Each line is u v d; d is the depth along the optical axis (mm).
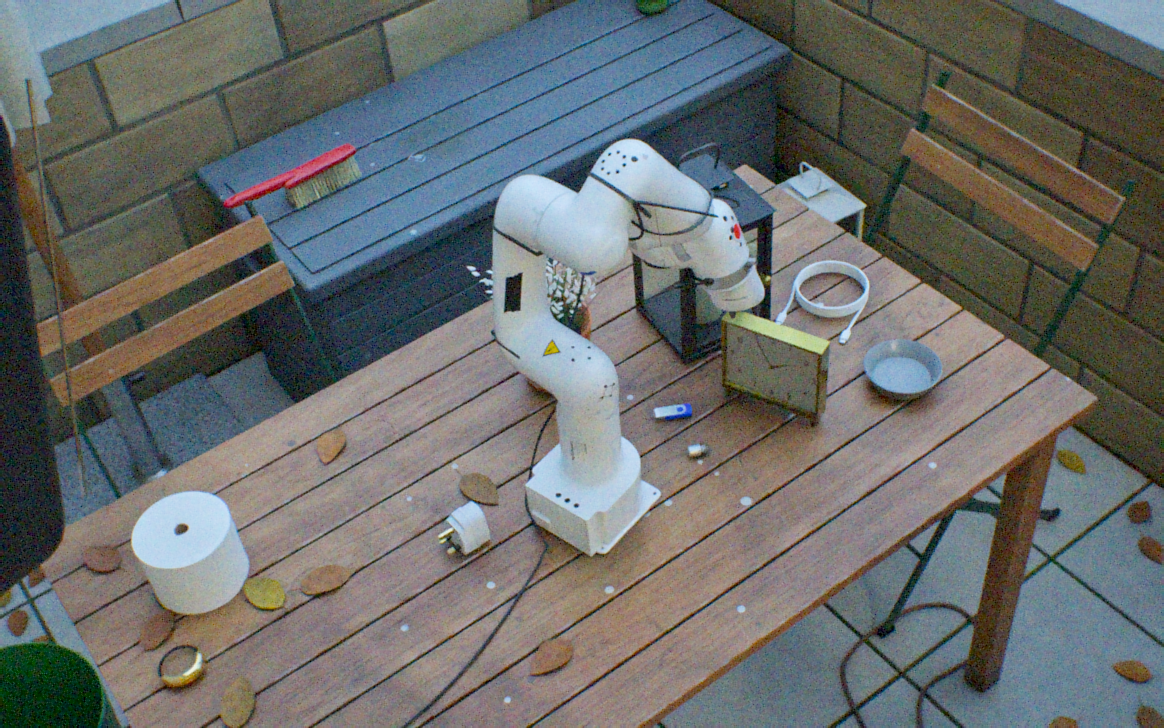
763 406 1968
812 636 2537
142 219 2839
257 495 1920
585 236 1529
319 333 2600
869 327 2068
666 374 2030
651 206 1571
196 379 3085
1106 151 2436
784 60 2933
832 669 2483
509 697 1655
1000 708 2401
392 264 2568
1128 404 2690
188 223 2912
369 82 2999
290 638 1742
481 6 3072
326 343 2613
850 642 2522
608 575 1774
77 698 2309
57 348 2097
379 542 1843
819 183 2969
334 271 2507
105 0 2639
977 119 2286
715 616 1716
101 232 2797
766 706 2439
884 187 2997
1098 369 2714
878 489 1842
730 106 2945
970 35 2575
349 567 1816
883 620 2550
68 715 2347
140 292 2150
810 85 3041
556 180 2710
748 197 1925
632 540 1812
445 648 1713
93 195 2741
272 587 1796
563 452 1763
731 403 1977
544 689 1659
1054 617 2526
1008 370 1981
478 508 1804
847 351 2035
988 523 2692
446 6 3015
